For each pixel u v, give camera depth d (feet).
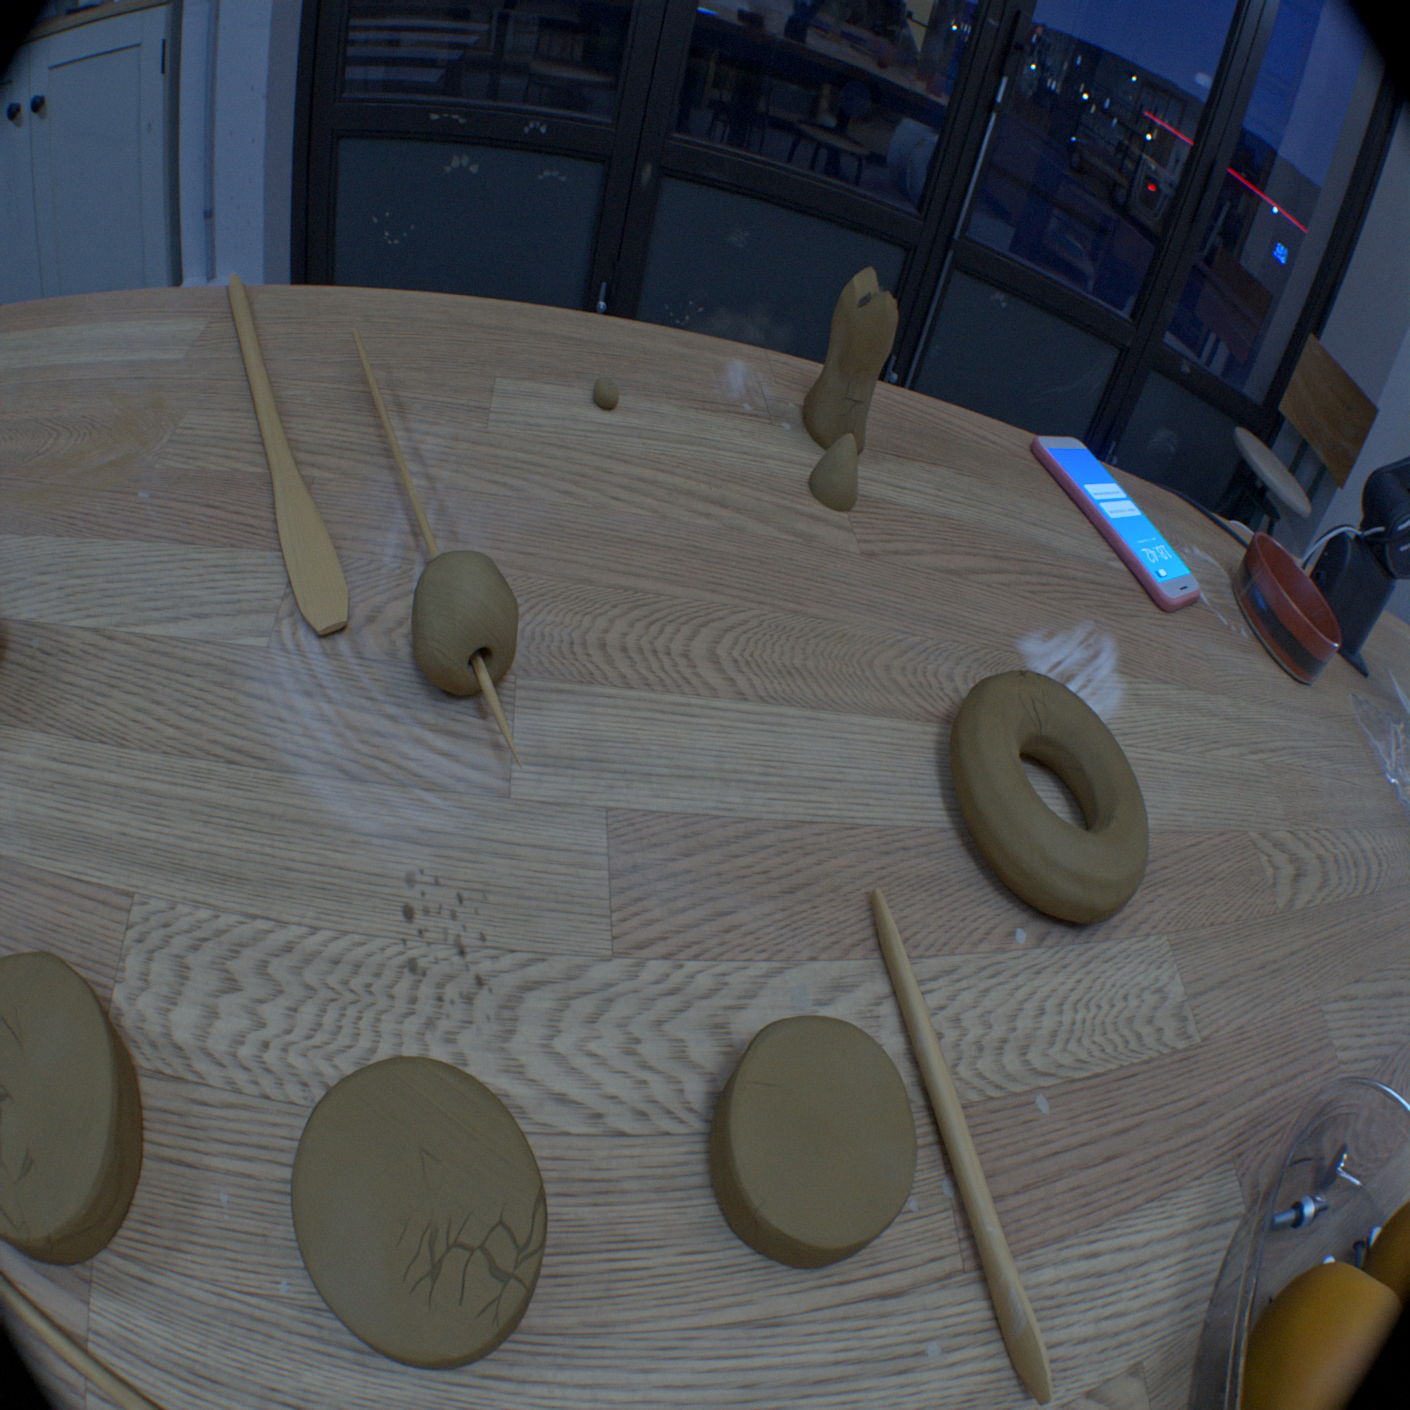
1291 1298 0.487
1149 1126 0.742
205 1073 0.540
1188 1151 0.728
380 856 0.722
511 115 4.396
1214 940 0.945
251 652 0.814
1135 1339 0.580
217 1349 0.411
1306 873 1.107
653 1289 0.557
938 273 5.423
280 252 4.411
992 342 5.883
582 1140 0.620
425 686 0.860
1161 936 0.924
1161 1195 0.688
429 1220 0.481
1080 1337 0.580
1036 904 0.865
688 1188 0.617
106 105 3.105
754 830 0.865
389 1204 0.477
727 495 1.237
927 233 5.217
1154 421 6.439
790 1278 0.586
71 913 0.562
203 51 3.145
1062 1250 0.637
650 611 1.029
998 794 0.878
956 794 0.948
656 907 0.777
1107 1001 0.839
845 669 1.064
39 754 0.636
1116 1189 0.687
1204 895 0.995
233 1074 0.550
